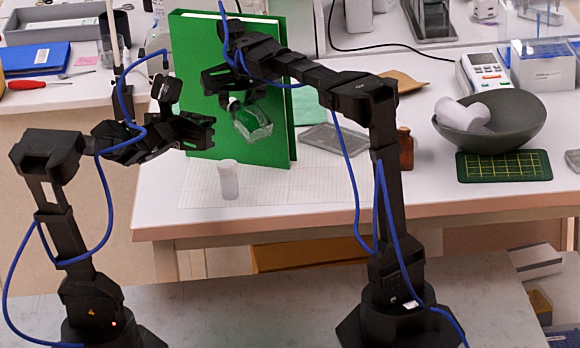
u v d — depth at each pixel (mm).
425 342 1869
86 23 3337
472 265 2161
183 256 3158
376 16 3067
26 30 3203
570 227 3553
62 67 3053
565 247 3132
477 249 3120
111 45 3119
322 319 2041
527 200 2168
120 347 1900
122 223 3103
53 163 1683
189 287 2164
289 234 2222
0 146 2985
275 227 2170
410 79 2662
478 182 2213
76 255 1818
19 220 3085
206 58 2277
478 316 2015
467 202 2164
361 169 2298
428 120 2477
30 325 2091
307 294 2115
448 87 2623
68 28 3209
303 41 2825
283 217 2161
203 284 2170
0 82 2909
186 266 3173
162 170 2359
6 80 3017
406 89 2584
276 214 2164
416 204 2162
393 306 1916
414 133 2426
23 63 3044
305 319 2045
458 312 2030
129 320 1936
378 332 1920
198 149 2089
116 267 3164
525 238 3111
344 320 2018
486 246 3117
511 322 1992
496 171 2244
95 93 2897
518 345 1933
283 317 2055
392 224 1790
